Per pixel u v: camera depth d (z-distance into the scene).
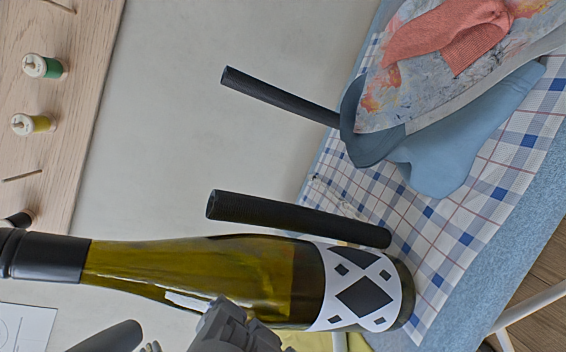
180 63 0.443
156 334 0.593
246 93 0.401
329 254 0.246
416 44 0.346
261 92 0.400
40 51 0.373
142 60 0.426
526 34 0.244
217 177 0.522
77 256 0.177
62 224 0.452
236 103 0.489
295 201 0.590
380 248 0.320
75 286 0.506
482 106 0.246
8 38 0.358
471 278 0.237
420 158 0.266
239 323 0.100
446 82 0.303
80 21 0.376
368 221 0.360
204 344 0.076
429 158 0.262
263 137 0.524
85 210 0.470
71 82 0.395
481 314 0.227
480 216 0.244
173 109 0.462
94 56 0.394
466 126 0.247
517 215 0.221
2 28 0.353
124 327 0.099
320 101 0.535
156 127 0.462
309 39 0.492
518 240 0.217
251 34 0.461
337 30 0.501
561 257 0.846
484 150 0.256
